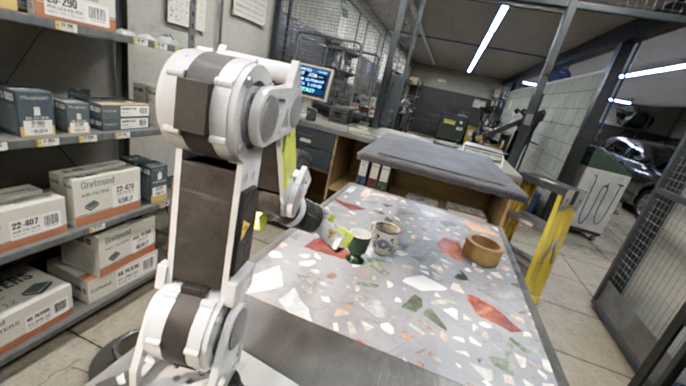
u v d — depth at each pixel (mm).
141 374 290
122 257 1499
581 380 1771
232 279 280
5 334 1126
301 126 2360
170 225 268
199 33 2107
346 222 912
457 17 4690
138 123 1378
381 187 2521
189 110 209
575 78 4516
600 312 2400
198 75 212
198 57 220
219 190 255
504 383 480
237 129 222
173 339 262
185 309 268
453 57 8651
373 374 448
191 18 1441
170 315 265
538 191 4381
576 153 3824
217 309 272
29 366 1230
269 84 261
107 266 1432
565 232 2258
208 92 205
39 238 1139
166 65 216
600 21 3581
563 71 6289
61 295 1283
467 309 638
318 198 3093
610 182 3911
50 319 1267
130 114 1330
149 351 271
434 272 749
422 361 487
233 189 254
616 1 2981
